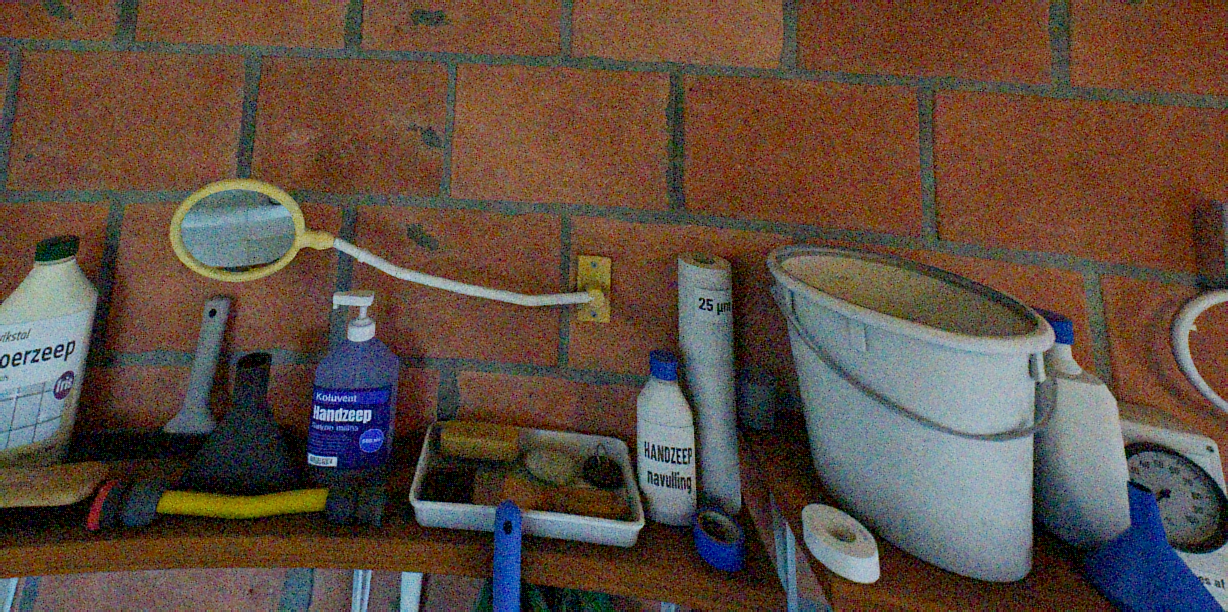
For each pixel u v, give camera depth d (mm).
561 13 894
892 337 642
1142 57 852
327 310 883
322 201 895
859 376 662
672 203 868
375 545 717
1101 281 840
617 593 702
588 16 889
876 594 612
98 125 915
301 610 864
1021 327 704
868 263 827
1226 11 851
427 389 870
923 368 634
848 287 826
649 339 859
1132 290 837
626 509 755
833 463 698
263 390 782
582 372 863
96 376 893
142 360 893
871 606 612
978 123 855
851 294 825
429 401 869
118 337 895
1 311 822
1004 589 638
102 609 876
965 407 629
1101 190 845
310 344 881
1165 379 831
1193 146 844
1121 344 834
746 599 696
